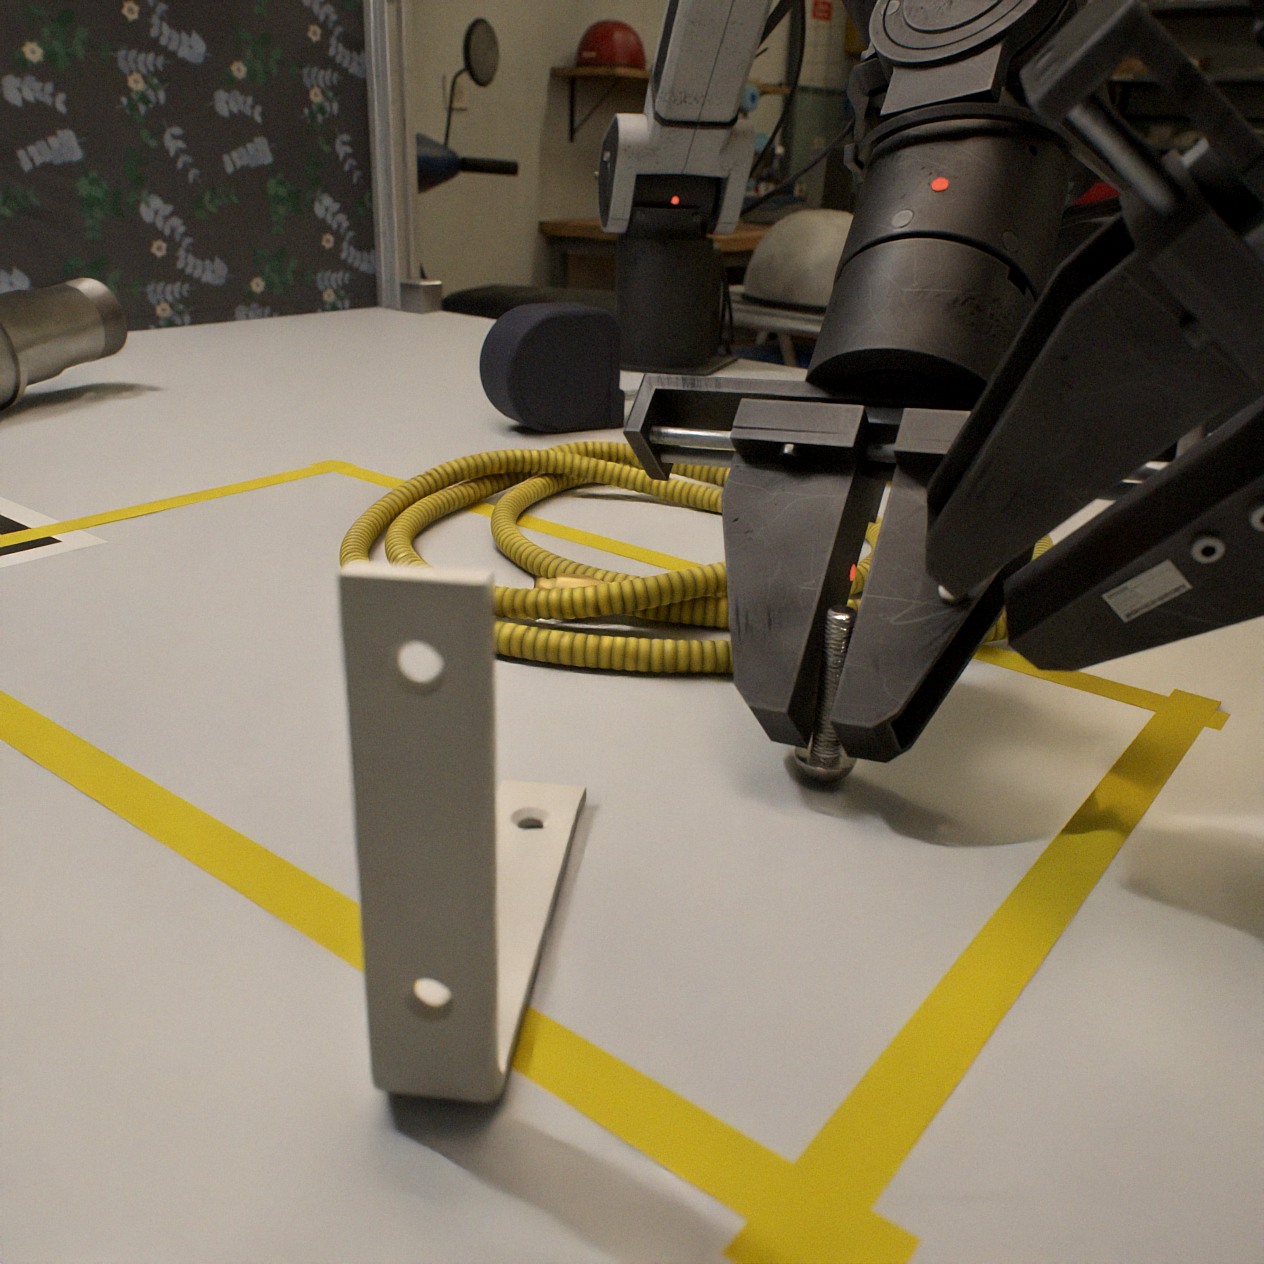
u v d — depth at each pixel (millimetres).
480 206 3433
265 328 931
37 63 786
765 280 1733
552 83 3521
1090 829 276
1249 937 240
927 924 239
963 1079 199
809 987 220
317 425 628
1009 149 307
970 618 289
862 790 289
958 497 233
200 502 490
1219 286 192
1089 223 3916
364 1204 171
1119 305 204
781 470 302
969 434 248
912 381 296
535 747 303
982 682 352
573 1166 179
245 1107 188
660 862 256
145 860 250
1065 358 212
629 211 770
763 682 277
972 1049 206
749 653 282
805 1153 183
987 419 245
